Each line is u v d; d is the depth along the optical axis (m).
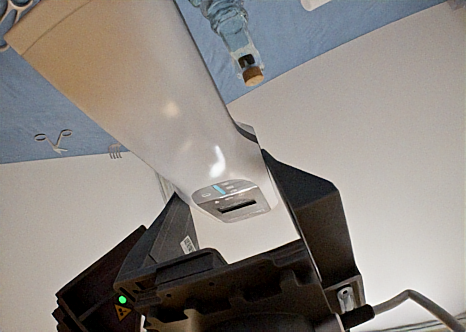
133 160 0.879
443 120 0.482
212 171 0.113
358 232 0.631
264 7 0.349
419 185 0.535
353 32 0.523
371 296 0.626
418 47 0.483
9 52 0.199
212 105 0.084
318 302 0.080
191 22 0.330
